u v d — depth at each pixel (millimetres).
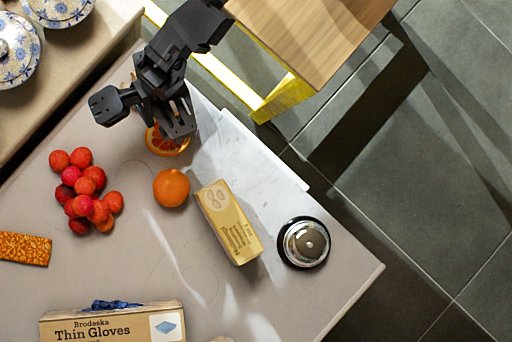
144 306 1431
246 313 1517
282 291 1525
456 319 2439
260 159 1527
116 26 1428
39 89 1413
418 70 2445
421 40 2449
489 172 2459
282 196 1529
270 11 1587
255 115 2290
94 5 1425
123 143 1503
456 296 2442
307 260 1481
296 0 1592
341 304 1535
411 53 2444
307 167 2406
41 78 1414
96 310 1417
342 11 1600
